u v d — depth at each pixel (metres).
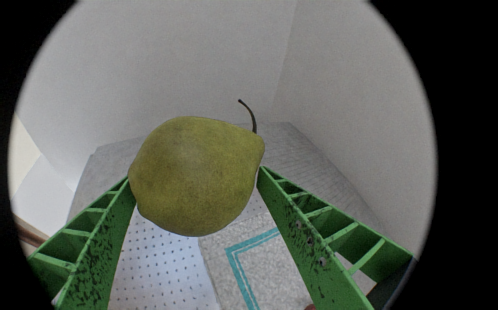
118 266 0.251
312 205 0.058
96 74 0.513
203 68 0.770
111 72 0.554
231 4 0.513
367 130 0.461
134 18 0.413
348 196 0.504
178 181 0.052
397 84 0.260
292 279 0.278
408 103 0.238
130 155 0.541
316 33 0.536
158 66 0.660
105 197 0.053
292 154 0.672
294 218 0.050
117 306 0.182
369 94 0.402
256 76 0.923
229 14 0.558
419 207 0.229
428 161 0.195
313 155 0.697
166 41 0.574
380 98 0.356
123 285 0.223
